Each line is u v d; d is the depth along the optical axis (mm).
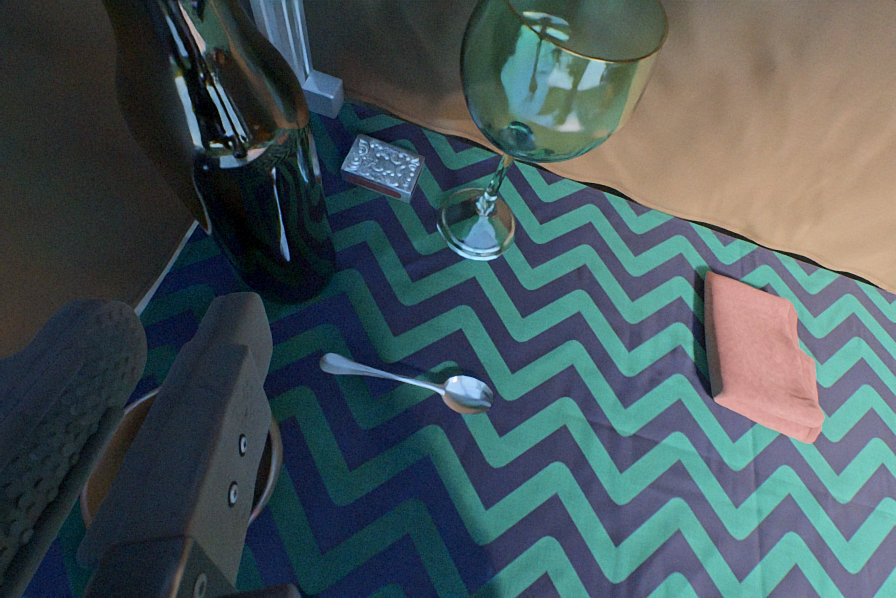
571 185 401
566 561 271
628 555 279
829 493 326
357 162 341
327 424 275
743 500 310
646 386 332
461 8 284
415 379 287
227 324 99
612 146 357
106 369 102
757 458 326
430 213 356
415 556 255
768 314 372
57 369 85
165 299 287
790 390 331
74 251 217
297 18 310
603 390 323
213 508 70
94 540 59
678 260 389
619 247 382
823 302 404
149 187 255
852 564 307
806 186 346
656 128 335
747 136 312
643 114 322
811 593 293
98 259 234
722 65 278
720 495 308
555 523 278
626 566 276
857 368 380
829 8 232
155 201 264
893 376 385
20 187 179
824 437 345
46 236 199
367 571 248
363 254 329
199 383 83
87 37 187
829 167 324
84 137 201
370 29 323
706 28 255
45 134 182
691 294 377
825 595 294
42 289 208
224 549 73
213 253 306
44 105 178
